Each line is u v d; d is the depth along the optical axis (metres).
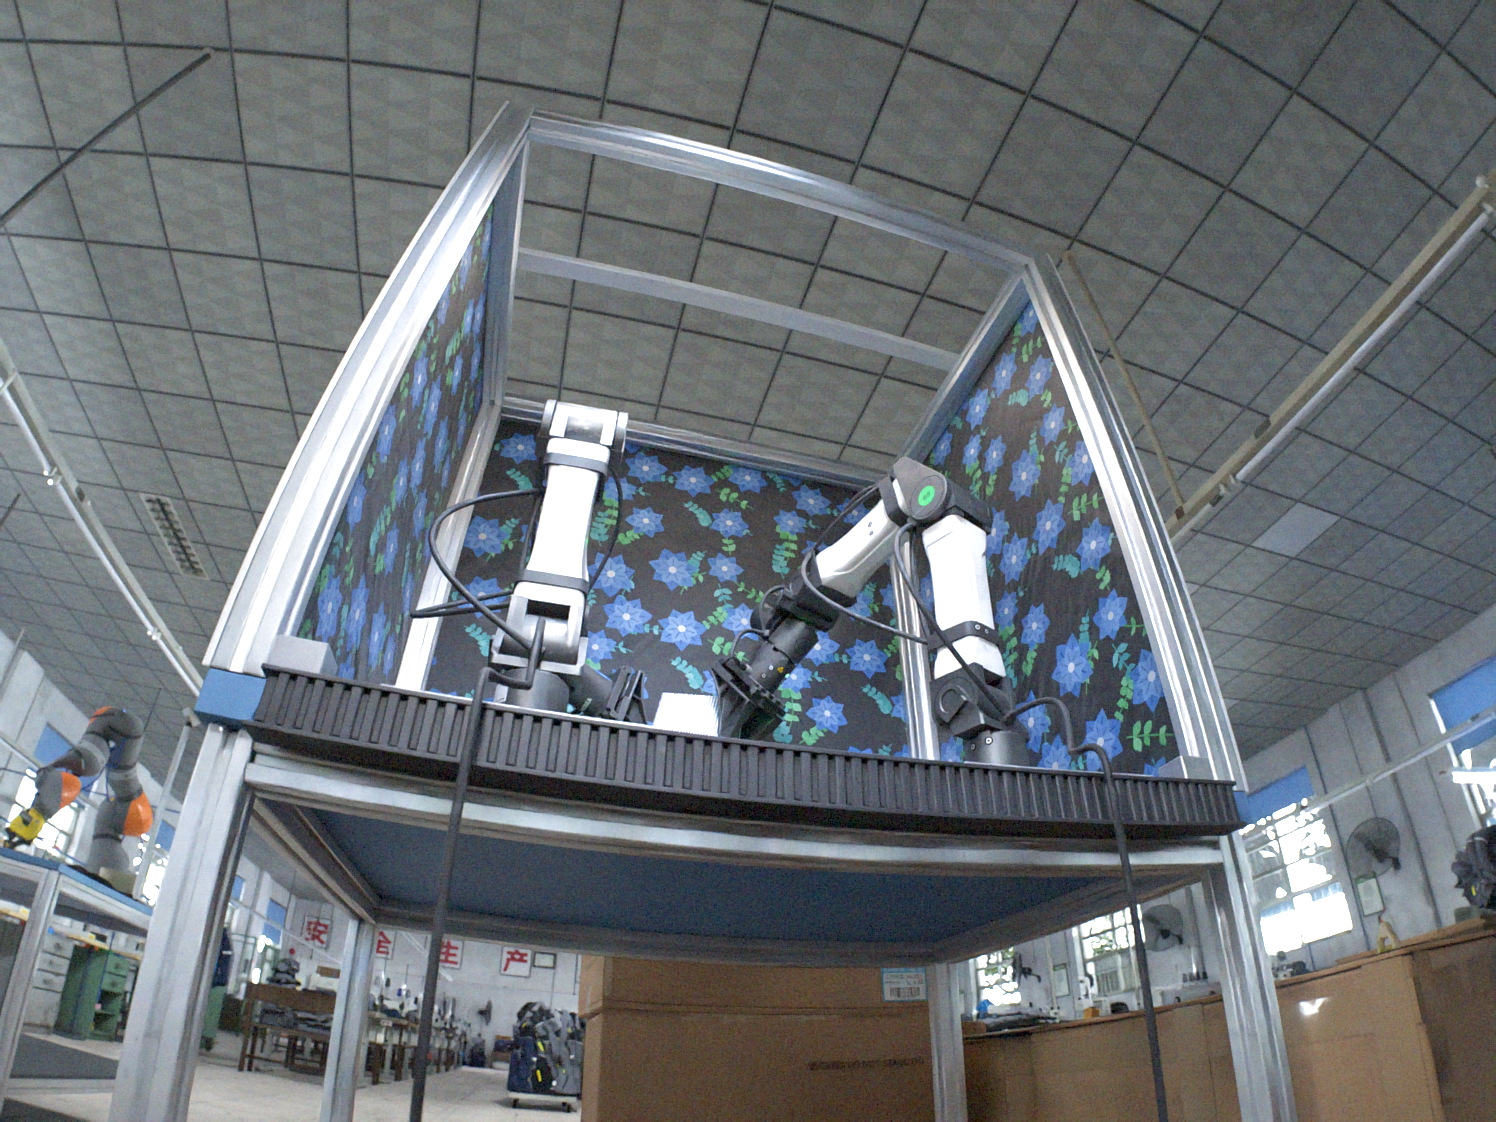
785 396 4.547
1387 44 2.552
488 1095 7.406
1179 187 3.324
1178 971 10.003
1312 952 8.007
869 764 0.536
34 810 1.967
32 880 1.454
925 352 1.395
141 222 3.232
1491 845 3.380
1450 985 0.627
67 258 3.317
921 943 1.093
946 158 3.293
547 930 0.949
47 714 7.886
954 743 1.261
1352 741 8.097
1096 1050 0.928
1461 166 2.970
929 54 2.880
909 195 3.462
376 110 2.964
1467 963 0.669
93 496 5.031
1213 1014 0.794
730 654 1.054
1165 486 5.183
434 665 1.149
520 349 4.198
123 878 2.126
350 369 0.623
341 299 3.817
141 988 0.337
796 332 4.158
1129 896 0.499
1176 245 3.602
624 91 3.011
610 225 3.578
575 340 4.165
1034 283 1.175
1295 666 7.568
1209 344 4.129
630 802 0.495
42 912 1.426
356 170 3.201
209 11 2.438
